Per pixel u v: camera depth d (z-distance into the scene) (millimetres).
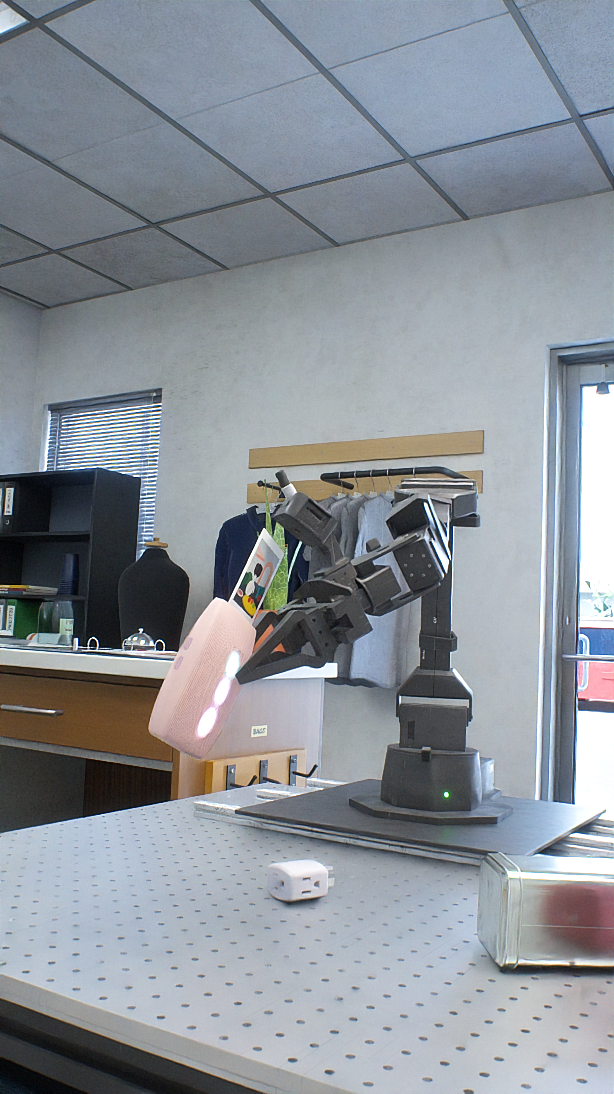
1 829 2400
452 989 668
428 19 2570
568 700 3528
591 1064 553
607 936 710
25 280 4721
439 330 3818
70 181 3628
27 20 2642
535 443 3548
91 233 4110
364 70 2826
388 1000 642
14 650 2062
